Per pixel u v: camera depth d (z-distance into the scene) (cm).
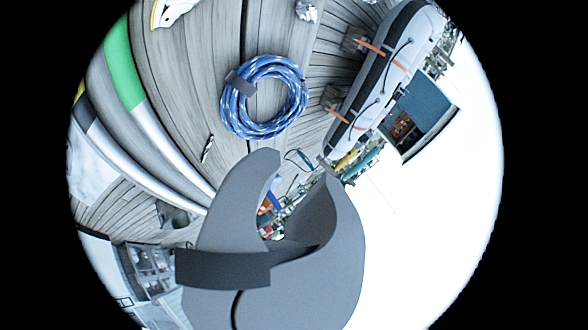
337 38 79.5
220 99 18.7
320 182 10.0
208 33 8.6
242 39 12.9
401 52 43.9
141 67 5.4
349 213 6.5
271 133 33.5
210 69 13.4
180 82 11.6
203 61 11.6
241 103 19.1
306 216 9.1
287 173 333.5
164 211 87.8
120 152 8.0
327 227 6.0
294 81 20.7
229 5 6.3
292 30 14.2
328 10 48.2
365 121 113.2
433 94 137.5
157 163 17.4
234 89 15.3
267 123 30.9
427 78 130.7
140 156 13.2
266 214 365.3
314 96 142.9
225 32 9.8
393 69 59.4
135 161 12.7
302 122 176.8
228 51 12.7
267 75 18.9
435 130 172.6
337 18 57.2
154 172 17.9
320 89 137.6
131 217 69.6
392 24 30.6
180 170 20.0
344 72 132.4
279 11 10.0
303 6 9.3
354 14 53.8
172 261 188.5
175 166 18.5
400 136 335.5
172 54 7.7
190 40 7.9
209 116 19.8
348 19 59.4
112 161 6.5
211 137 22.8
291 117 30.2
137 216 78.7
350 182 686.6
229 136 27.1
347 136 136.7
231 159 34.1
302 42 17.3
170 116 14.1
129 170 10.3
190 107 15.8
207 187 31.4
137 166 12.4
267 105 27.0
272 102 27.1
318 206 8.1
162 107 12.0
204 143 23.6
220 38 10.2
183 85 12.3
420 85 161.2
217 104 19.1
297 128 182.0
